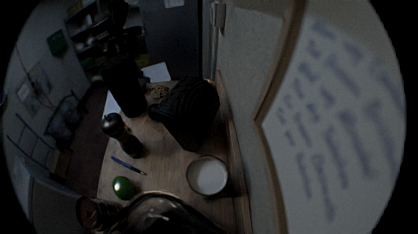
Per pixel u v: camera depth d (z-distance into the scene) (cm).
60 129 97.8
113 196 23.2
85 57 163.1
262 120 15.1
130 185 22.8
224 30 34.7
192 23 121.9
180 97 24.9
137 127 37.0
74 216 47.4
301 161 7.7
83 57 157.1
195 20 119.0
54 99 99.6
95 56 164.8
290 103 9.3
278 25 10.1
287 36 7.7
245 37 20.1
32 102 51.0
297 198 7.2
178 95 24.8
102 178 25.7
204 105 26.6
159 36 130.6
